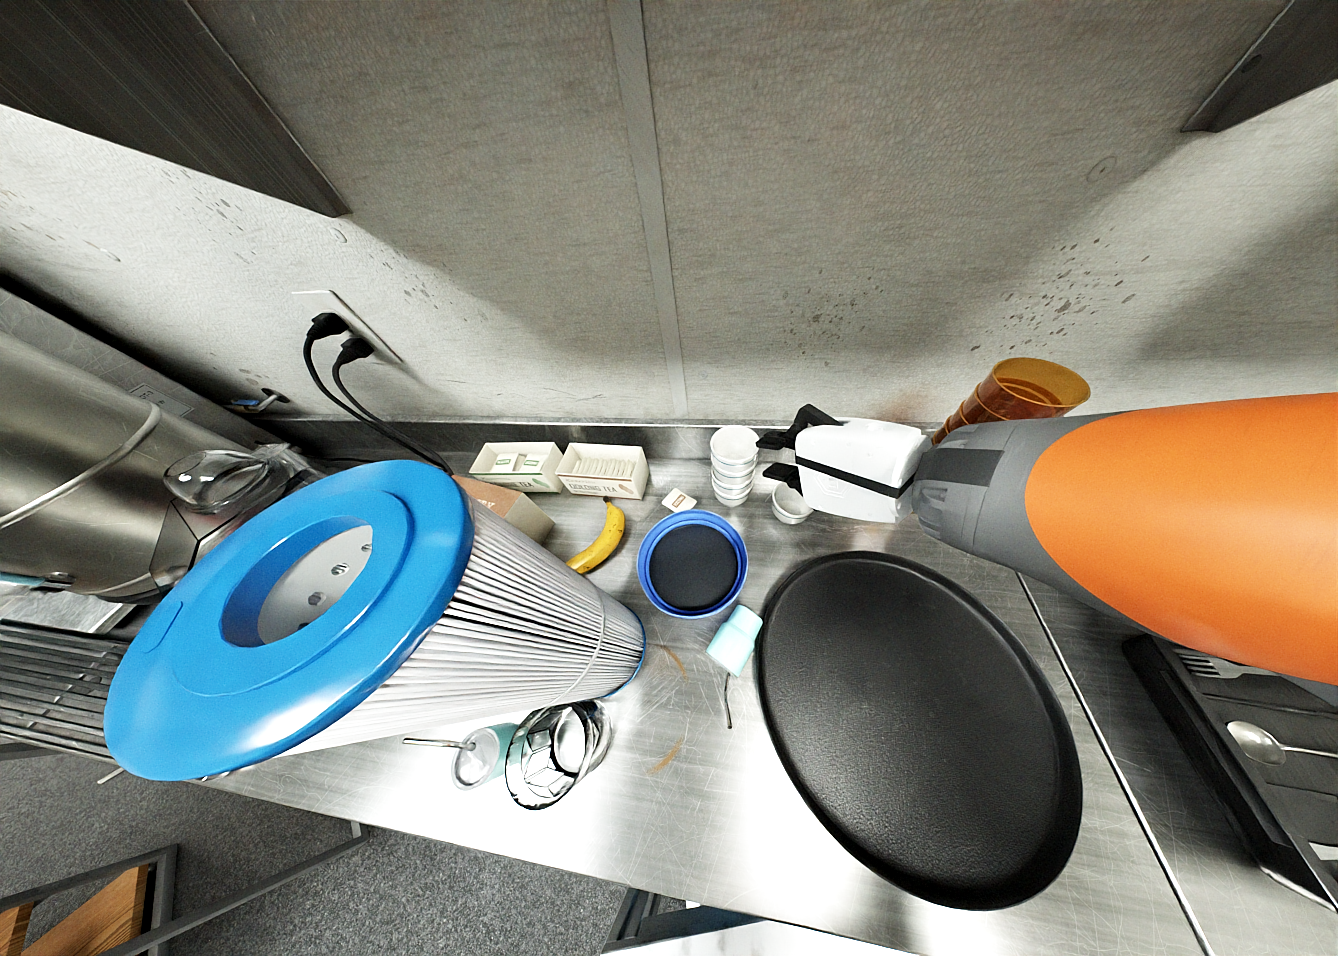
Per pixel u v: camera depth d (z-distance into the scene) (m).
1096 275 0.309
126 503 0.334
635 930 0.362
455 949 0.844
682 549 0.494
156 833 1.041
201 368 0.582
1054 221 0.279
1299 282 0.297
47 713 0.428
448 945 0.849
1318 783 0.323
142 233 0.379
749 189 0.284
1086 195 0.263
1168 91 0.216
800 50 0.219
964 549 0.211
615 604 0.345
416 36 0.232
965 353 0.393
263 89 0.264
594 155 0.276
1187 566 0.124
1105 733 0.361
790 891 0.291
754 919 0.344
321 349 0.508
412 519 0.129
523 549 0.177
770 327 0.392
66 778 1.155
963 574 0.439
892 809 0.312
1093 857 0.286
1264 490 0.111
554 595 0.192
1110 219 0.274
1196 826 0.316
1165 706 0.356
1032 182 0.260
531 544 0.192
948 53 0.213
